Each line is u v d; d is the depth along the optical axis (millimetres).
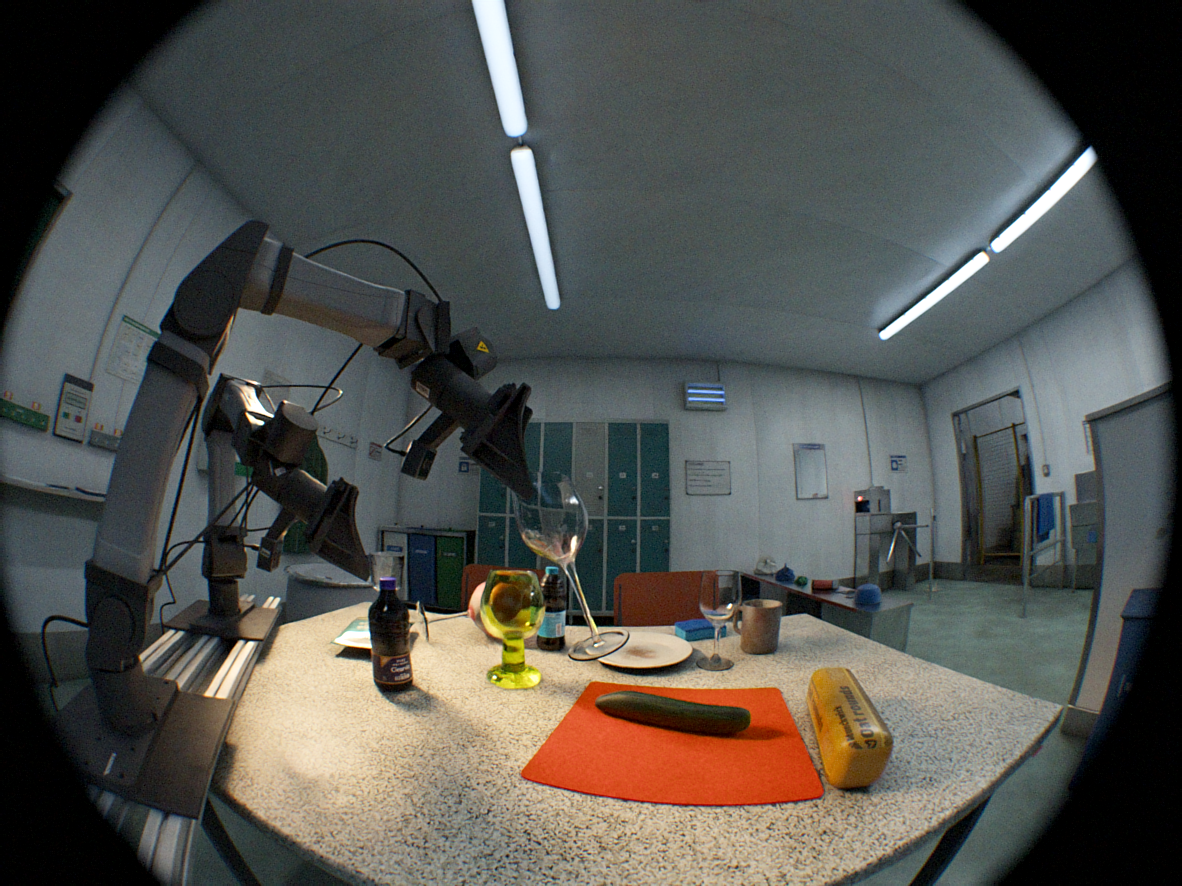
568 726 363
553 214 1922
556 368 4020
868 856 87
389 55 723
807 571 3497
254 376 1757
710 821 185
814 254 1983
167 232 777
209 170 863
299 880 253
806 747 261
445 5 543
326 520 364
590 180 1645
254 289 218
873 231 1583
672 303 2881
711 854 146
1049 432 1526
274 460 355
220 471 431
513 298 2869
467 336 457
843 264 1997
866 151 1032
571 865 148
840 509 3586
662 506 3268
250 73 461
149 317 842
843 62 596
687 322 3173
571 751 309
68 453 417
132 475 128
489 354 476
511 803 219
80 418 473
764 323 3029
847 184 1305
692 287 2626
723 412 3846
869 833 109
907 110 659
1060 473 1368
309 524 362
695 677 504
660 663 555
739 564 3565
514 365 4053
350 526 394
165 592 976
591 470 3354
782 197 1563
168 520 1077
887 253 1727
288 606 937
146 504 138
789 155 1252
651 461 3341
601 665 576
